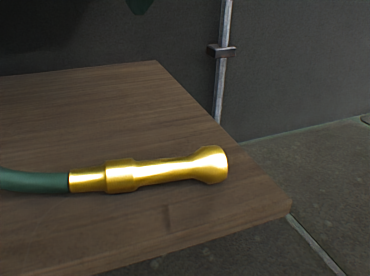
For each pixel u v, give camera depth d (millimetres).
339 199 615
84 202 252
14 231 223
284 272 465
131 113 407
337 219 565
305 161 742
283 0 676
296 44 744
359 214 574
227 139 343
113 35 585
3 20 510
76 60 583
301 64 779
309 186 656
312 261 481
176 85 500
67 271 198
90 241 215
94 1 546
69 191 255
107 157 313
